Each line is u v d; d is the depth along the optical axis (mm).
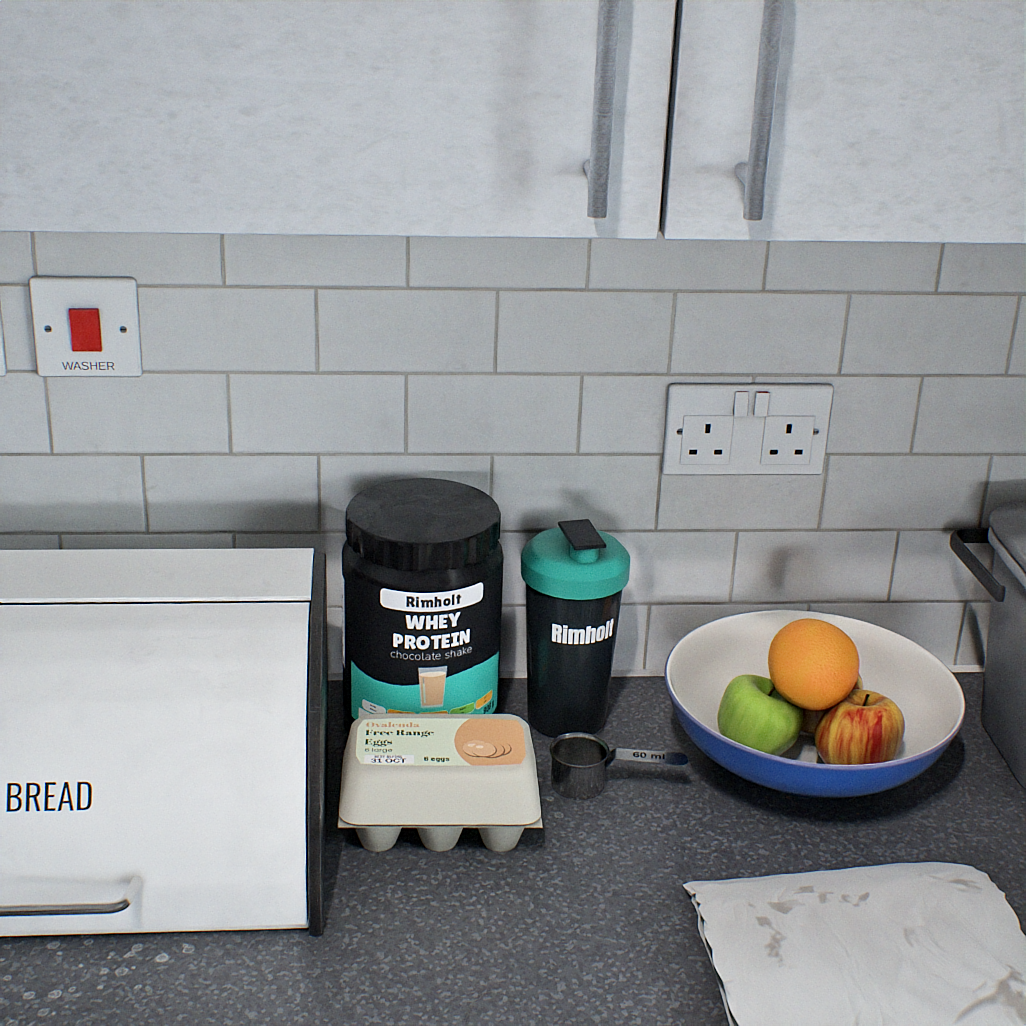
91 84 948
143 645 1209
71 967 1145
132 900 1132
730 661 1460
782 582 1503
